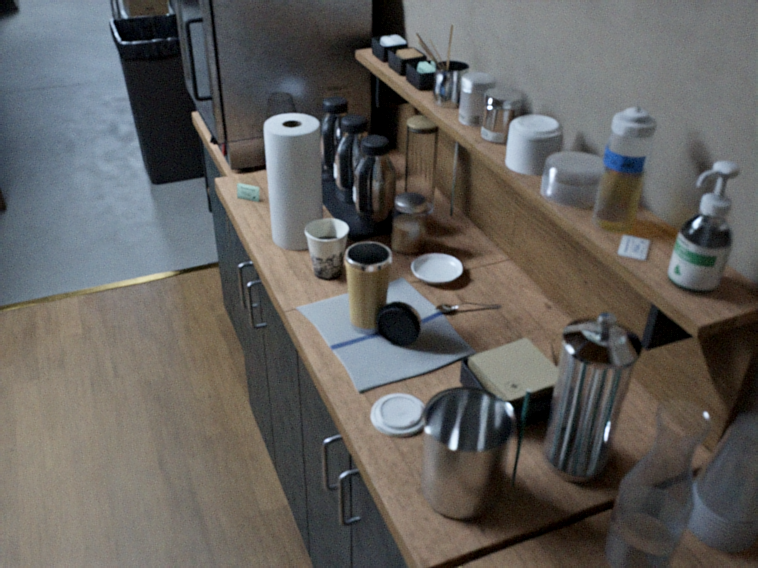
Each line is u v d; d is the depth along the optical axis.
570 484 1.144
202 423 2.505
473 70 1.692
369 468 1.165
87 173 4.021
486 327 1.463
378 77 1.875
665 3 1.121
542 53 1.435
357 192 1.725
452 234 1.754
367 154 1.673
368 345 1.409
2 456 2.375
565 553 1.043
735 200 1.077
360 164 1.697
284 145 1.540
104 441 2.433
